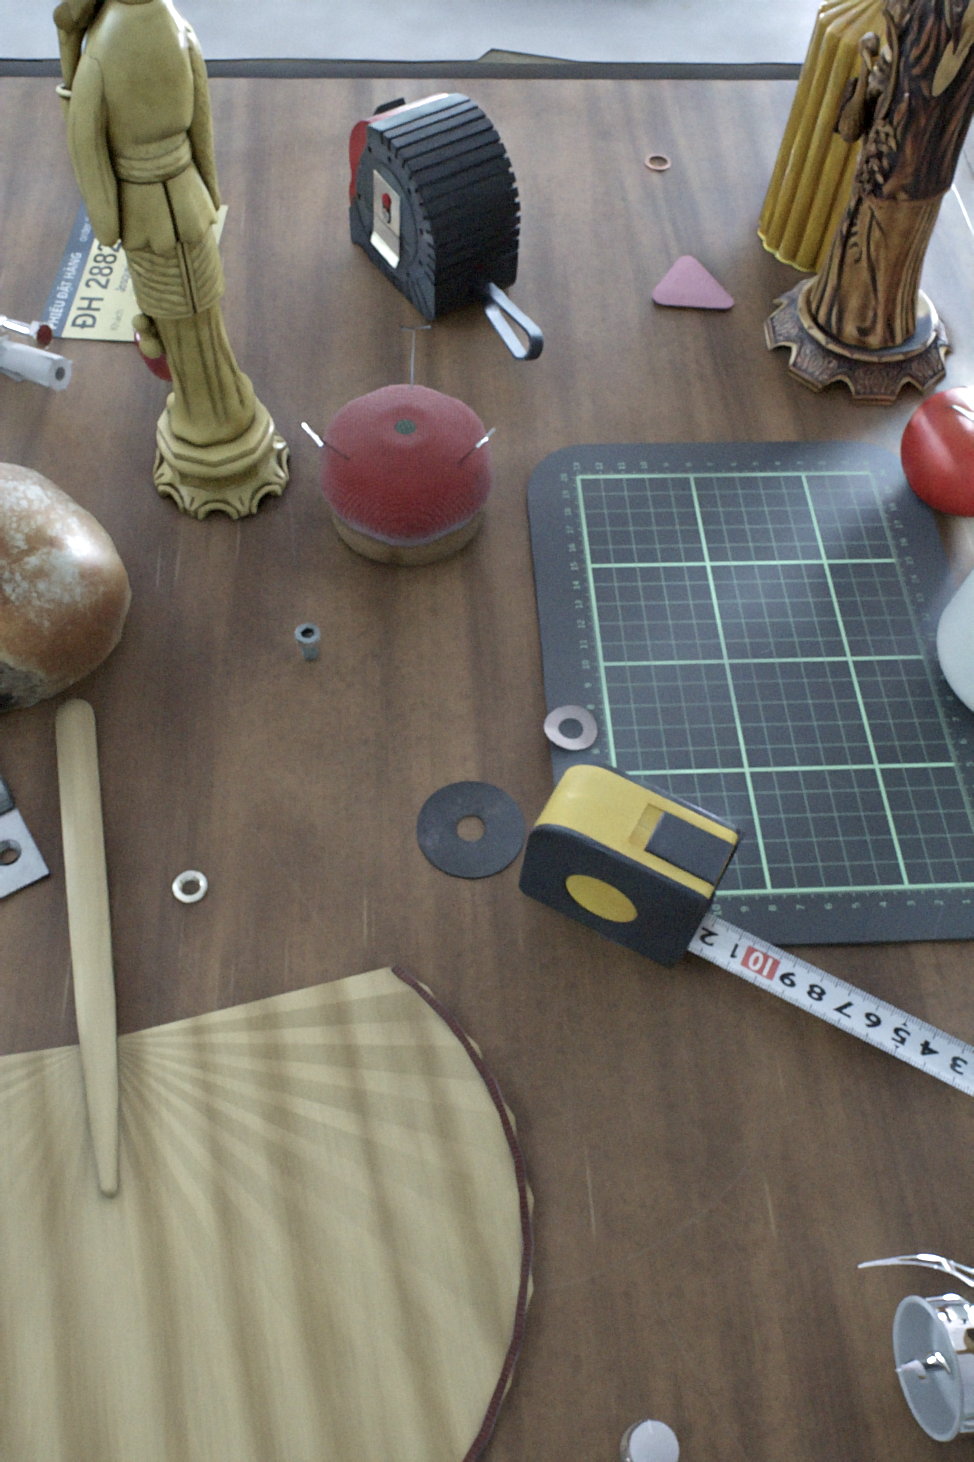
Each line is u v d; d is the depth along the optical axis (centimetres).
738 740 48.5
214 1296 37.5
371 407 51.1
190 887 44.8
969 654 47.2
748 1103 41.4
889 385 58.8
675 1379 37.0
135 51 38.3
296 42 73.5
